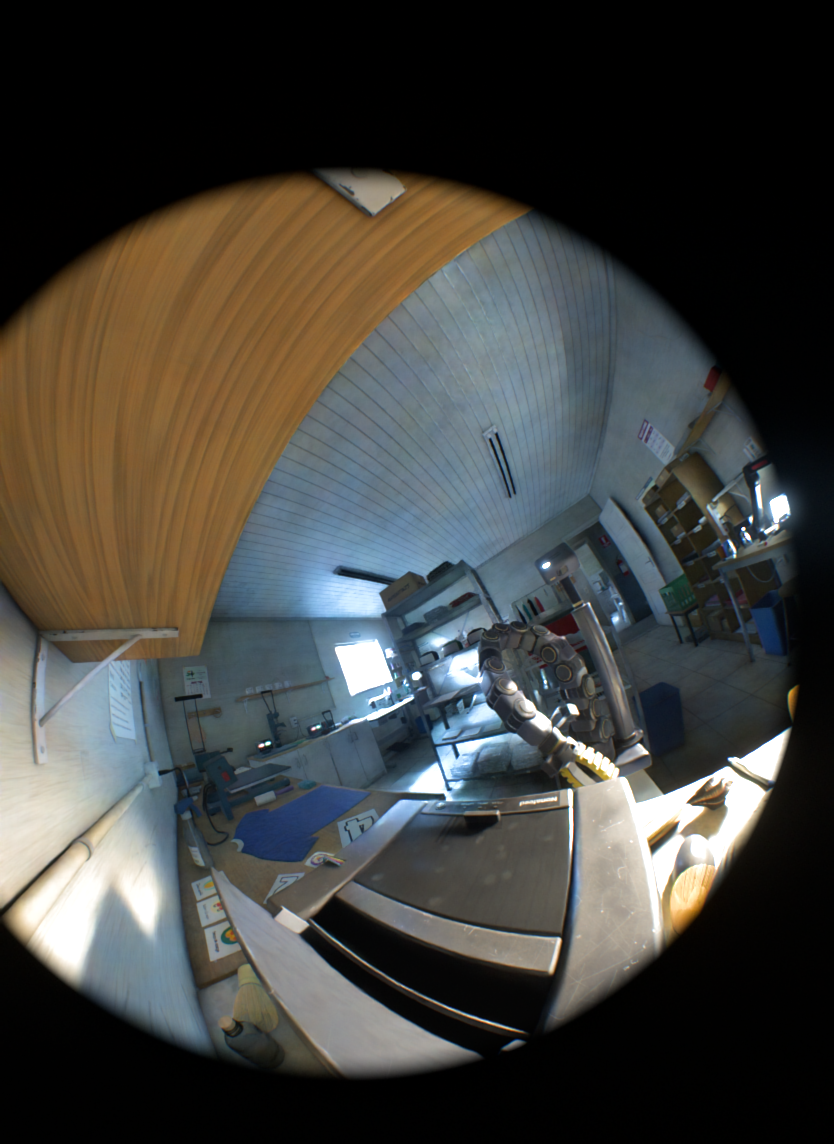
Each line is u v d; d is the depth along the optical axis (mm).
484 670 394
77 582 103
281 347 52
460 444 1377
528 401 983
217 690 2299
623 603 2694
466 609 1871
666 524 849
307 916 127
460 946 58
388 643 4875
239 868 391
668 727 454
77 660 180
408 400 993
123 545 105
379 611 4619
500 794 1190
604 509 1992
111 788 211
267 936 67
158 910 131
